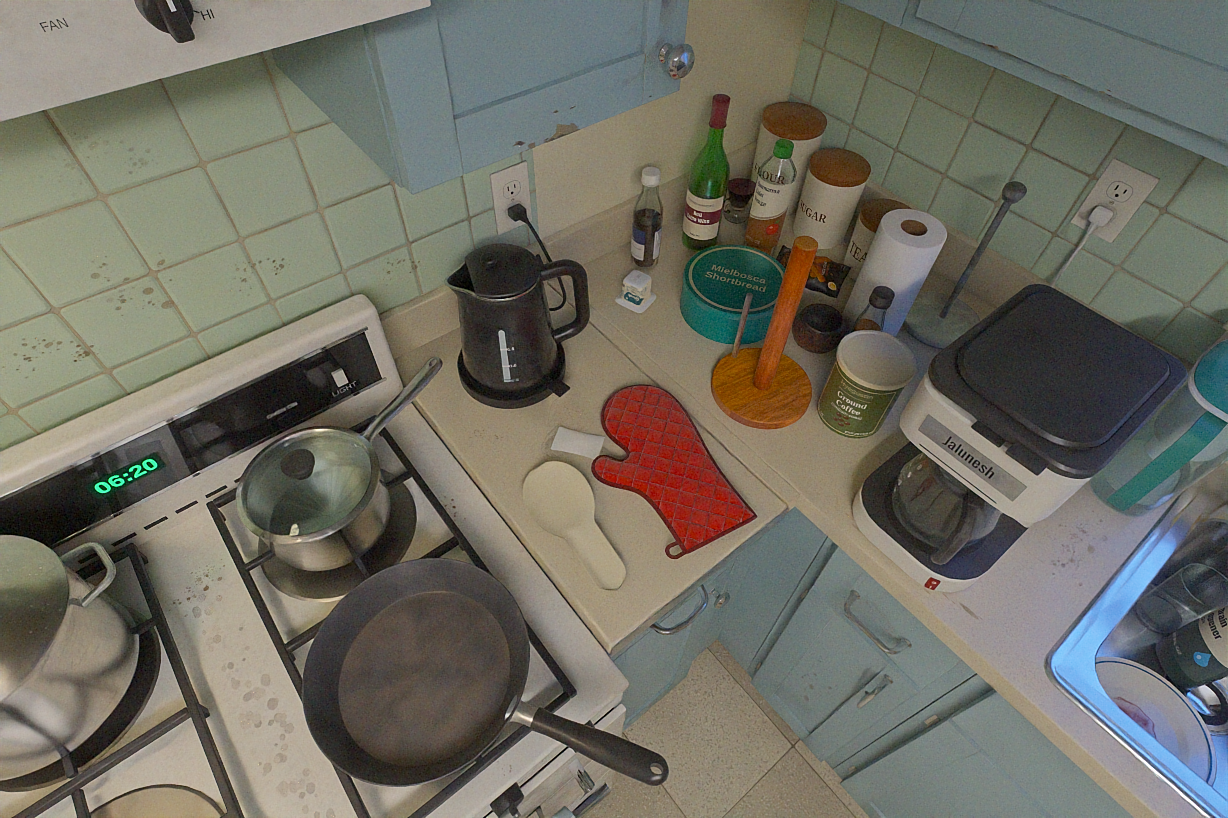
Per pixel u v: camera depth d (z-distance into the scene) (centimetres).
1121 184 100.5
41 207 70.3
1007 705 88.6
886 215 105.0
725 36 118.3
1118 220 103.1
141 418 82.8
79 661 71.4
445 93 56.6
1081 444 65.3
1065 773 86.1
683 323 121.1
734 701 167.2
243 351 89.1
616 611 87.6
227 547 91.2
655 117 120.0
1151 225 100.5
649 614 87.5
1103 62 69.4
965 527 77.5
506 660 82.1
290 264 92.6
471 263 96.6
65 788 73.1
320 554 85.4
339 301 101.7
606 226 127.4
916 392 76.3
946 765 107.6
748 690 168.9
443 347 116.2
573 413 107.8
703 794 154.4
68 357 81.7
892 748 122.9
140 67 32.5
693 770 157.4
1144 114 70.4
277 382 92.0
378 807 75.7
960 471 74.4
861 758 135.1
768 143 130.8
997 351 72.7
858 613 106.4
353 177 90.4
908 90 119.8
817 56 130.9
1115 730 79.5
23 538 73.8
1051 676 83.3
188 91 72.1
